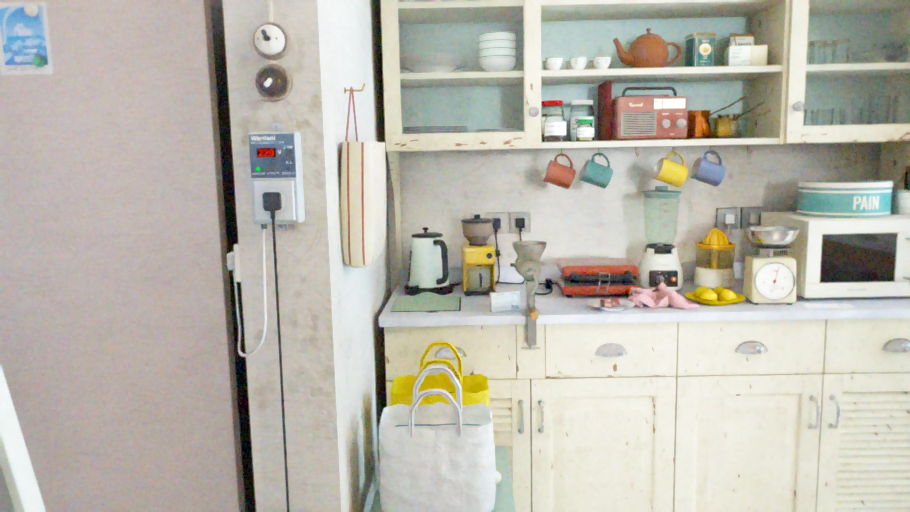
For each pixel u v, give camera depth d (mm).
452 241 2621
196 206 1547
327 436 1536
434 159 2578
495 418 2167
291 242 1476
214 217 1550
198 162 1533
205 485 1640
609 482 2187
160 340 1591
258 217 1413
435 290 2406
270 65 1411
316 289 1490
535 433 2165
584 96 2509
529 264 2057
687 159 2571
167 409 1614
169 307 1580
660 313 2084
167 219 1551
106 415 1617
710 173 2296
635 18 2456
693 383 2138
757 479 2182
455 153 2575
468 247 2385
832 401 2142
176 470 1635
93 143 1529
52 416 1619
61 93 1514
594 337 2120
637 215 2602
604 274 2305
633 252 2622
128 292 1576
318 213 1466
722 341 2118
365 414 1947
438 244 2365
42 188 1544
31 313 1584
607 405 2154
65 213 1551
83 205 1548
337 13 1629
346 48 1745
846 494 2196
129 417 1618
